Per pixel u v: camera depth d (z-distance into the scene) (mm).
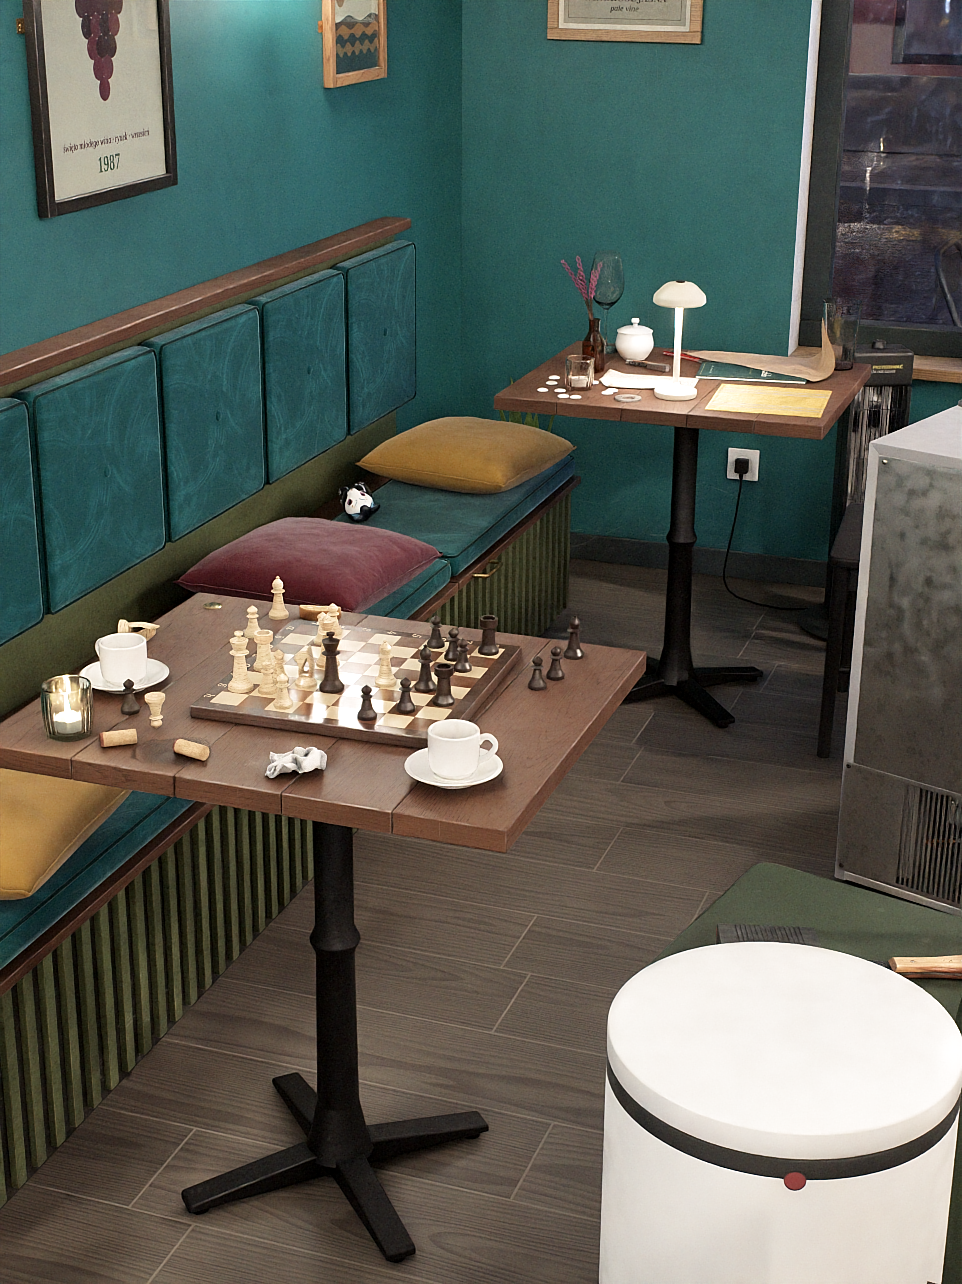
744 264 5030
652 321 5164
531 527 4512
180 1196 2761
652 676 4497
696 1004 1930
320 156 4354
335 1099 2743
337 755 2372
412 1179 2801
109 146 3486
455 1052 3109
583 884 3644
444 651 2660
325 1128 2758
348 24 4384
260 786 2287
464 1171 2819
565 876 3673
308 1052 3106
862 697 3502
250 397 3959
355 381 4463
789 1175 1764
